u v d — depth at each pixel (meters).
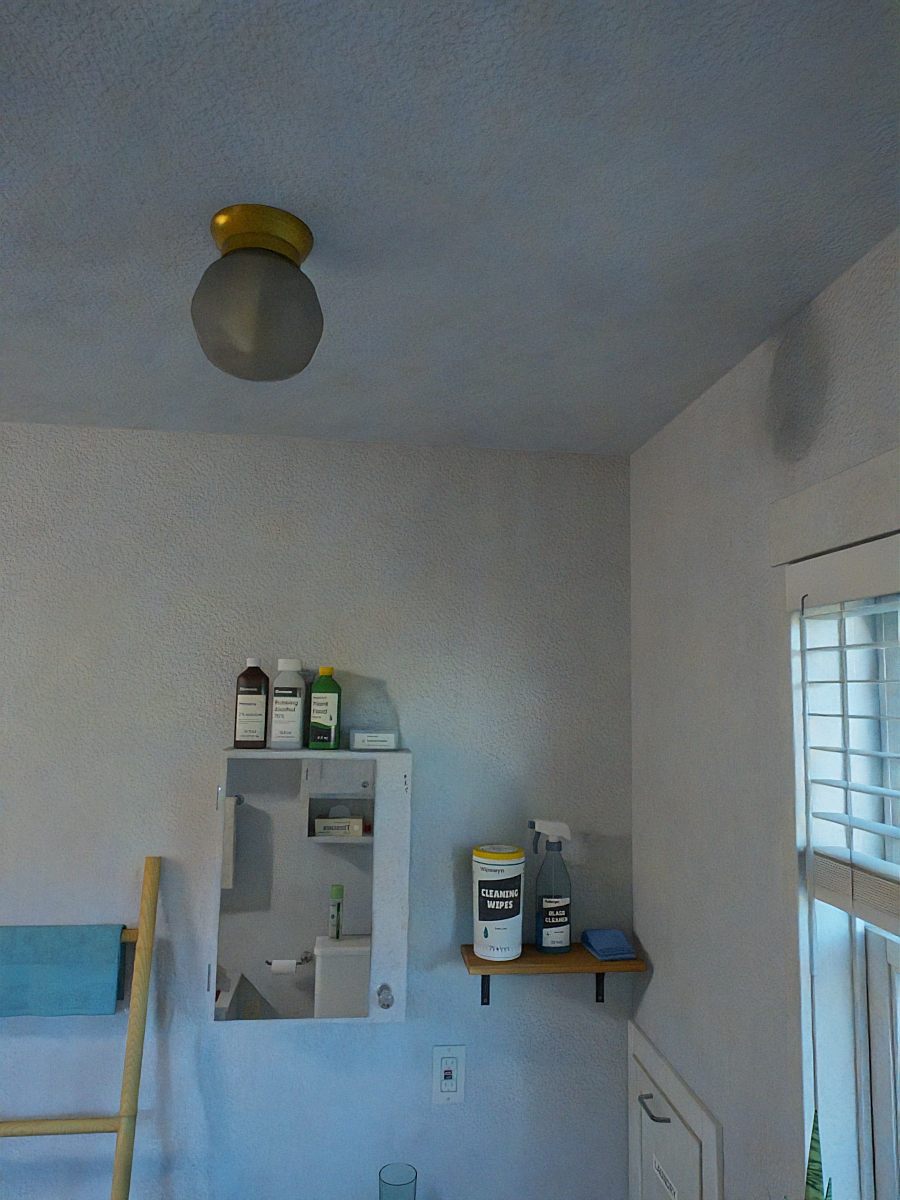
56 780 1.643
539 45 0.686
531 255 1.016
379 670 1.743
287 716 1.631
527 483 1.828
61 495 1.707
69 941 1.555
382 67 0.714
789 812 1.101
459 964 1.694
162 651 1.695
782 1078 1.128
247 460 1.760
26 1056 1.580
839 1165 1.036
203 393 1.519
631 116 0.768
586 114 0.767
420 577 1.776
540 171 0.852
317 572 1.751
